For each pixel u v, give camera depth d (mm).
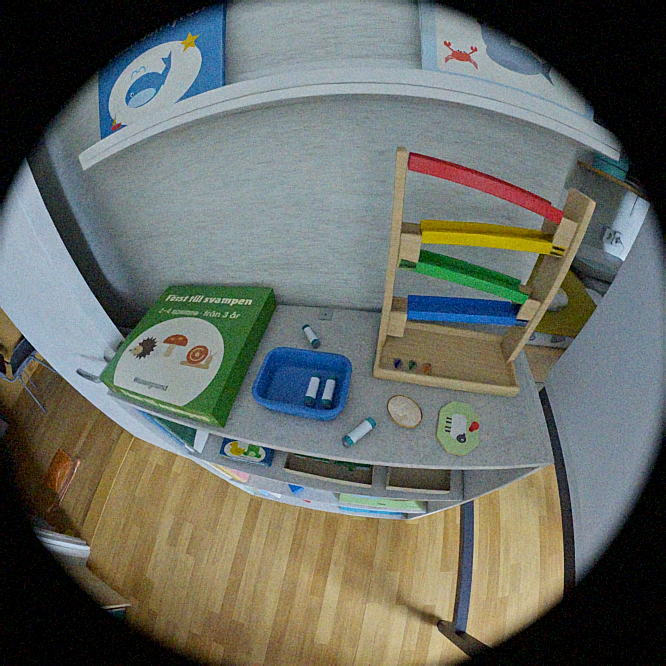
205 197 377
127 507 1032
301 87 179
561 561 675
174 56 174
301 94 185
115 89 195
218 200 380
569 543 281
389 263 308
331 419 340
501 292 293
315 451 316
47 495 944
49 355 659
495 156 253
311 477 577
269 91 185
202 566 871
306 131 285
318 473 587
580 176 672
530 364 657
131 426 1078
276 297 526
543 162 232
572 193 192
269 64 213
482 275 317
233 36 178
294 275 477
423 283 438
